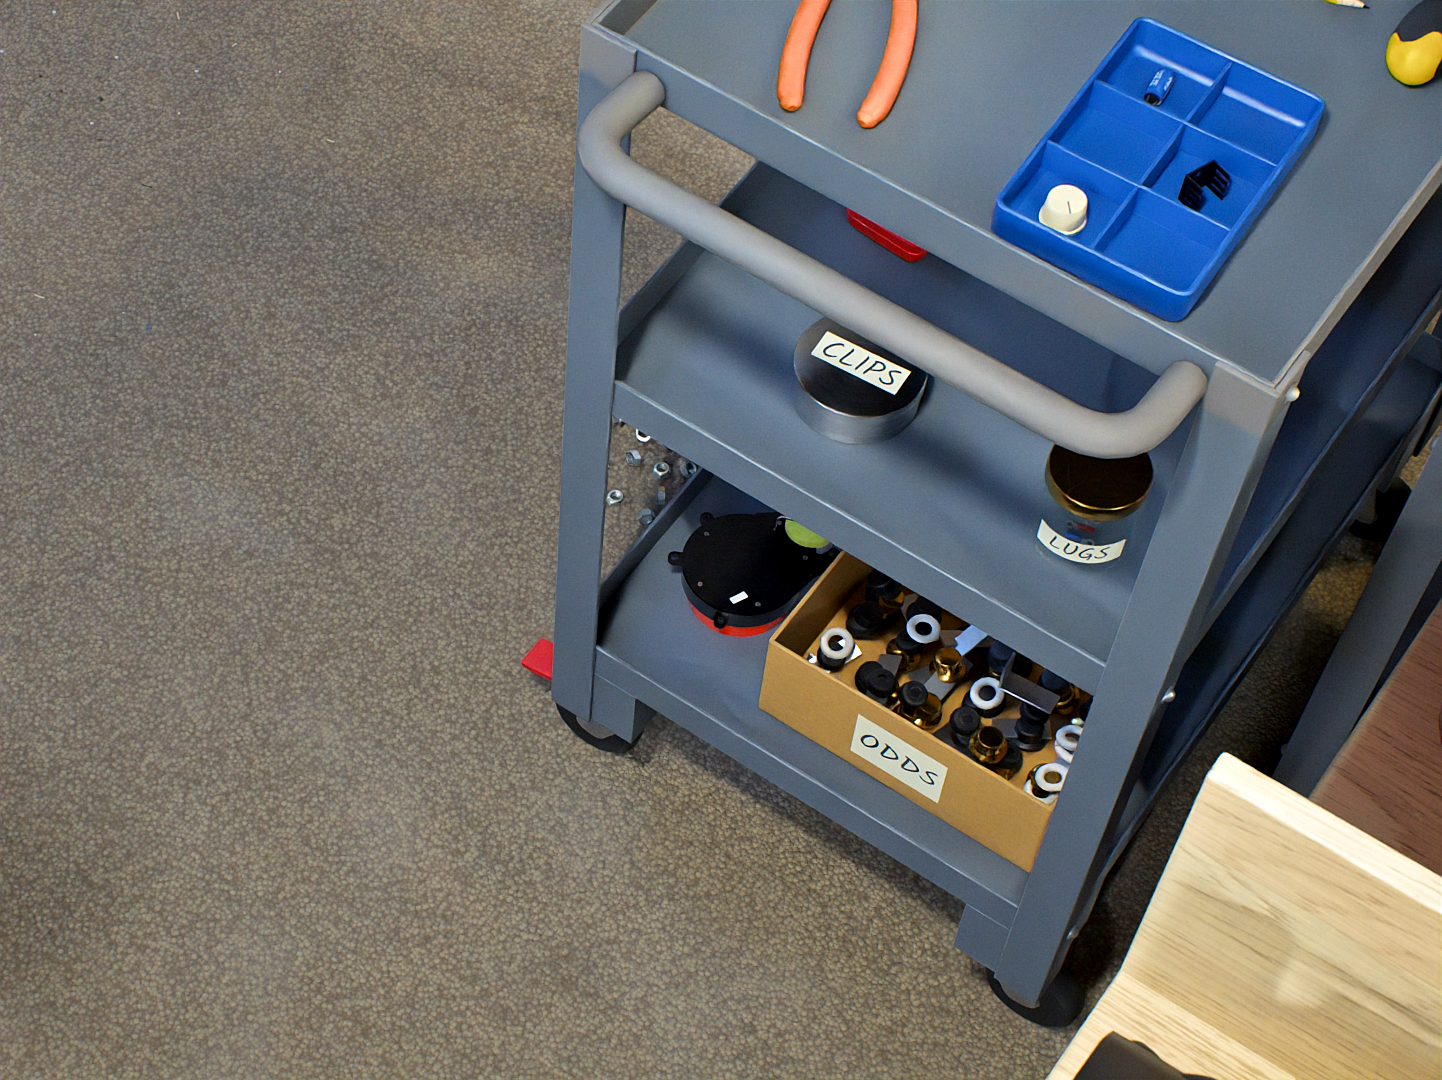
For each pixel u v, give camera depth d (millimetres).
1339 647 1916
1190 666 2026
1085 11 1547
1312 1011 1132
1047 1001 2014
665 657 2020
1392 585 1838
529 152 2500
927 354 1384
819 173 1466
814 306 1409
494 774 2159
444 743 2173
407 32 2574
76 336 2378
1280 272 1450
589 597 1933
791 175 1481
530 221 2457
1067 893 1824
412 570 2258
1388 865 1042
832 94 1510
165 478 2301
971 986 2073
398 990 2061
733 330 1790
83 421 2330
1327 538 2089
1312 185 1483
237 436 2326
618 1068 2031
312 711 2186
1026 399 1367
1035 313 1802
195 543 2268
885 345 1396
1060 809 1756
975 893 1906
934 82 1516
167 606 2235
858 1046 2045
